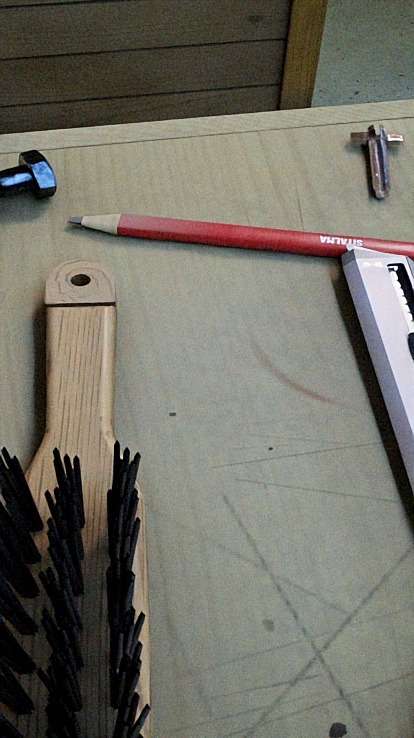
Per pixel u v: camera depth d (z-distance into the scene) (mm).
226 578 301
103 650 268
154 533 311
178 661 282
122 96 1784
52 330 351
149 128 464
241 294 388
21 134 457
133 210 422
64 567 242
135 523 246
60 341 347
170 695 275
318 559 307
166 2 1621
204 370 360
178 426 341
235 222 418
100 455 313
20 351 363
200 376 357
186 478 326
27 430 338
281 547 309
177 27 1669
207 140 459
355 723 271
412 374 344
